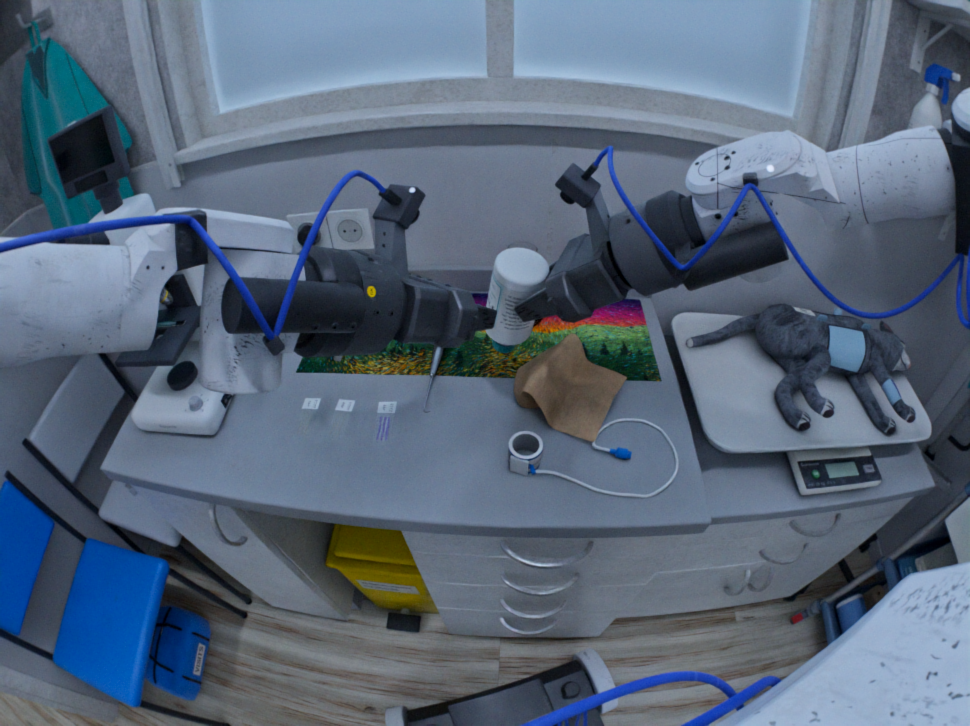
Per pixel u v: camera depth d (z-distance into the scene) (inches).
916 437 25.61
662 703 40.62
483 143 26.90
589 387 27.07
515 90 26.05
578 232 31.25
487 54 24.37
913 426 26.47
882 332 28.98
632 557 26.32
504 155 27.45
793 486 26.22
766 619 46.23
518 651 46.60
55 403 32.64
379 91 26.17
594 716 35.56
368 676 43.88
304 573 35.56
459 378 28.32
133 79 21.22
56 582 30.86
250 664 43.09
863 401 28.09
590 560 26.63
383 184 29.15
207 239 8.14
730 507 25.62
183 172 27.40
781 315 29.68
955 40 13.85
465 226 31.41
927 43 14.59
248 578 37.60
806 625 44.45
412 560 37.97
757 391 29.77
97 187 15.90
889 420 25.75
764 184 11.36
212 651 43.39
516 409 26.56
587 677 39.93
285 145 26.74
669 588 37.70
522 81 25.57
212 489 22.34
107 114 13.22
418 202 14.51
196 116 26.10
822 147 24.21
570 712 4.83
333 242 32.13
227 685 40.48
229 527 27.78
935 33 14.29
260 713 38.66
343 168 28.22
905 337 34.81
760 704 2.69
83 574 31.15
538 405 26.55
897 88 18.72
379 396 27.34
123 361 21.39
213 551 32.98
